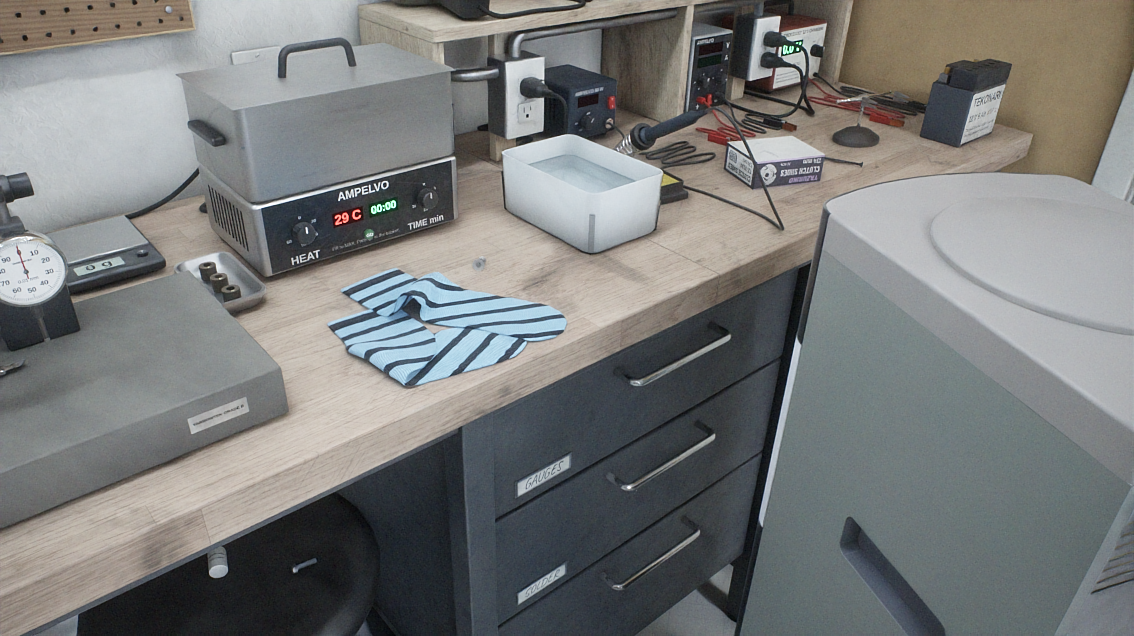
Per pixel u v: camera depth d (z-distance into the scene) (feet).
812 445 2.645
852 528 2.557
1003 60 5.079
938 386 2.051
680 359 3.411
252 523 2.218
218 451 2.263
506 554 3.375
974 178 2.677
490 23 3.656
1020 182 2.660
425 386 2.554
